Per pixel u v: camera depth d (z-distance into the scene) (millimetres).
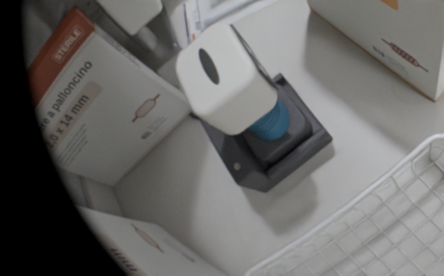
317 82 448
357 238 330
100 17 531
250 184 313
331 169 381
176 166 372
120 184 341
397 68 428
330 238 330
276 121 331
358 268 308
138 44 448
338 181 372
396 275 300
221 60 248
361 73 454
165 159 376
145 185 348
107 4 243
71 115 236
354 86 443
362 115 420
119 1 254
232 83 237
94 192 278
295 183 370
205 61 245
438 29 287
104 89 272
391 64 433
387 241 328
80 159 262
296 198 359
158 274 180
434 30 293
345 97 435
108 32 507
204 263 281
